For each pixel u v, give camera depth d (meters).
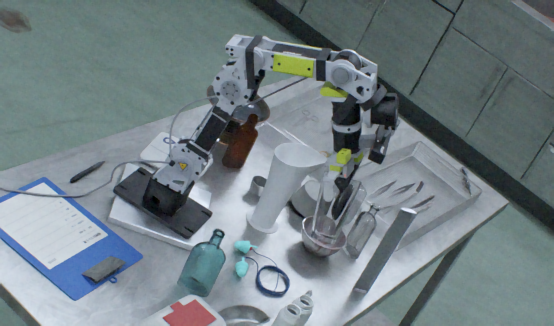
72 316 1.827
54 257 1.929
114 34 4.505
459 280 4.016
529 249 4.454
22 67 3.981
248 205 2.346
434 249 2.520
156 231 2.100
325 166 2.520
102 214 2.101
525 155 4.587
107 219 2.095
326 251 2.253
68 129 3.766
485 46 4.560
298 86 2.943
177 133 2.473
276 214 2.272
